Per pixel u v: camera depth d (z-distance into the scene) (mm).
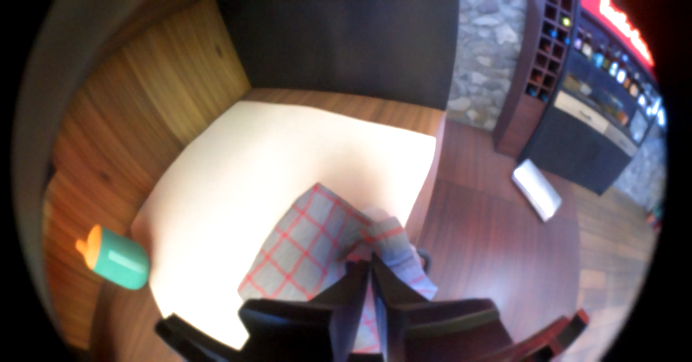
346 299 60
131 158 212
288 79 360
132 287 109
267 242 161
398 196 178
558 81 522
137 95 196
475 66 1048
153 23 158
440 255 859
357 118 270
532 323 384
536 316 398
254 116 330
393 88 270
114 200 181
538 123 810
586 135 502
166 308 116
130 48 148
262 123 308
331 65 290
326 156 230
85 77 78
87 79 88
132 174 218
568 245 539
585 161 583
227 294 135
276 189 210
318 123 275
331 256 135
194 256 165
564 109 574
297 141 258
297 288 135
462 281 731
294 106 322
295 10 231
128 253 121
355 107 289
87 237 109
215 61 324
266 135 282
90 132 120
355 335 66
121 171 194
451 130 1430
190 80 289
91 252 65
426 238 941
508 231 810
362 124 256
